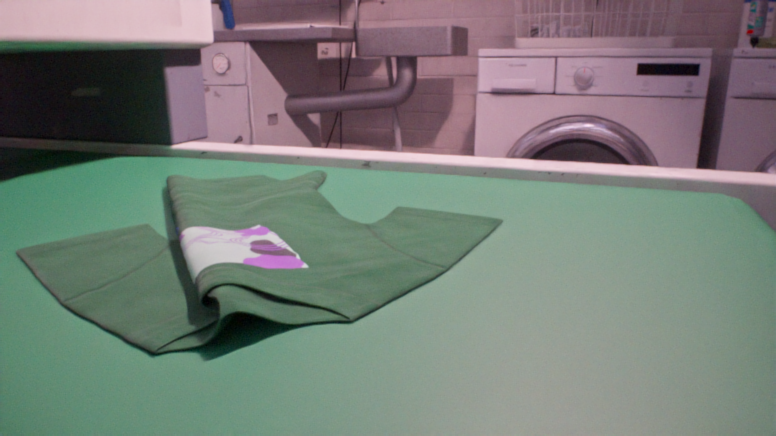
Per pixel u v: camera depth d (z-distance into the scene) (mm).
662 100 1478
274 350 228
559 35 1700
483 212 425
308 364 218
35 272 310
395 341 235
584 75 1508
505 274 305
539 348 228
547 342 232
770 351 222
